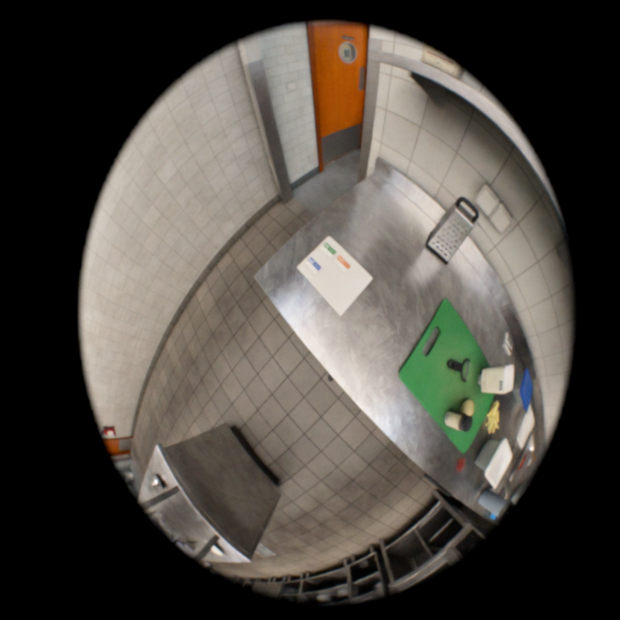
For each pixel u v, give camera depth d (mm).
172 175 612
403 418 419
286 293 518
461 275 511
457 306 486
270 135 971
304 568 686
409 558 528
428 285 506
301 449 1179
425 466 370
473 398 395
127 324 776
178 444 533
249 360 1362
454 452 367
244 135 867
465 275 511
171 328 1437
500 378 283
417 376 432
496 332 451
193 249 1226
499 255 375
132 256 620
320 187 1777
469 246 480
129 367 904
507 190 207
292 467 1137
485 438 355
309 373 1325
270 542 844
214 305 1494
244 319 1446
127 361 858
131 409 992
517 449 274
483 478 295
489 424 356
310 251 547
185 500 308
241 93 524
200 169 793
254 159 1127
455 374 422
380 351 468
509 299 398
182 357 1381
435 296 497
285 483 1094
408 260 529
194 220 1056
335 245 546
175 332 1449
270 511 687
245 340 1403
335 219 575
